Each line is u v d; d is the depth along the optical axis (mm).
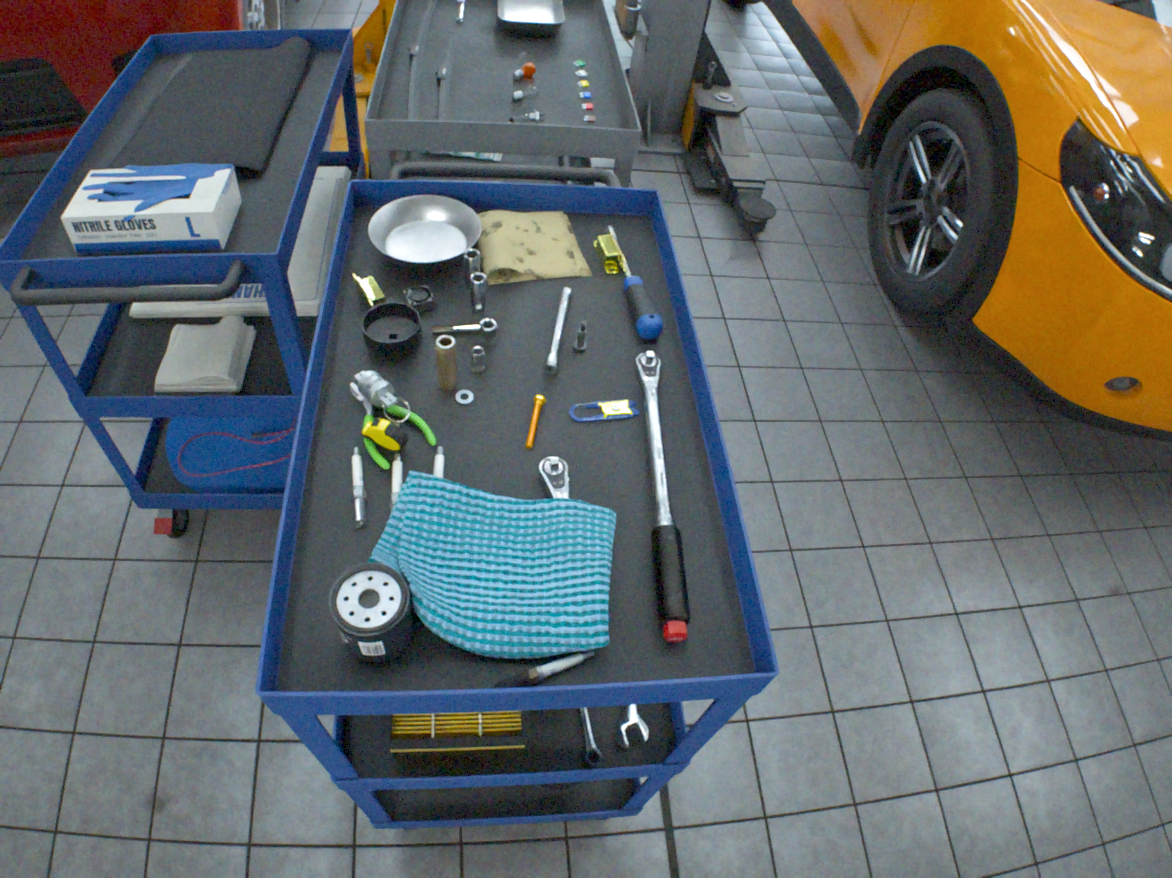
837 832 1331
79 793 1193
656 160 2710
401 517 708
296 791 1270
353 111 1595
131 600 1447
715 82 2699
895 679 1545
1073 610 1700
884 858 1304
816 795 1375
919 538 1786
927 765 1429
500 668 651
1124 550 1836
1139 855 1319
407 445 789
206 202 996
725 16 3761
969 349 1928
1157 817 1374
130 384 1243
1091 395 1683
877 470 1907
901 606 1661
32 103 1808
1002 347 1838
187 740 1294
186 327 1297
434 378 851
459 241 997
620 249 1022
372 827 1251
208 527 1579
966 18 1805
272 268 997
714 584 729
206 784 1250
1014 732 1488
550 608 654
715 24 3664
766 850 1301
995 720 1503
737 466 1861
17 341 1836
